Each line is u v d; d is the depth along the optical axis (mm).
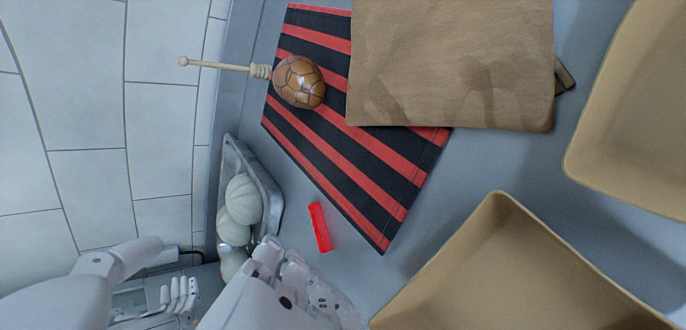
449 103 125
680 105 68
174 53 296
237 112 388
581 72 89
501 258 118
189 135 367
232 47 331
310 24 233
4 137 222
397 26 157
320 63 224
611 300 82
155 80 298
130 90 284
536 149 106
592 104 67
